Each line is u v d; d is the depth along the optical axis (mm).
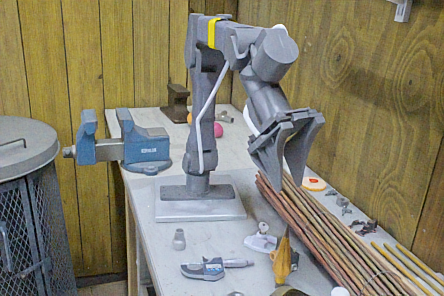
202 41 915
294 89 1446
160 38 1809
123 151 1303
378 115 1059
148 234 997
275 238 966
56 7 1640
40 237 1455
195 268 893
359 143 1139
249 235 1015
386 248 996
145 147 1297
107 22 1717
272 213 1114
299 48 1394
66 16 1662
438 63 875
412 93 948
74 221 2016
